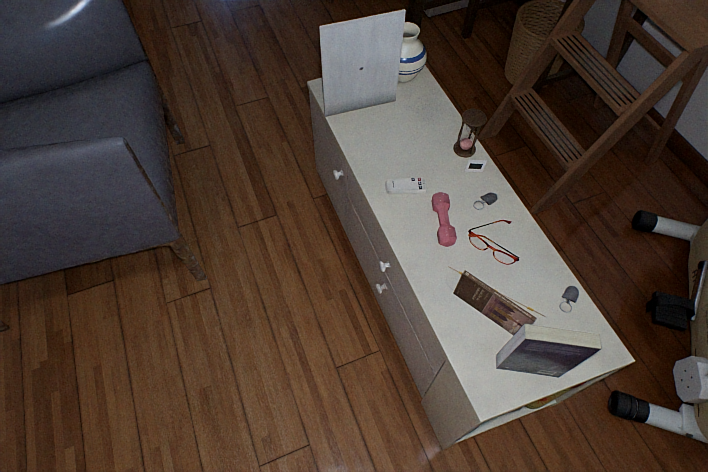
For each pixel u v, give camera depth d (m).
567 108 2.122
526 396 1.032
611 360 1.072
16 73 1.413
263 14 2.453
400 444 1.427
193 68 2.249
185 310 1.640
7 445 1.428
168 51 2.308
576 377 1.053
